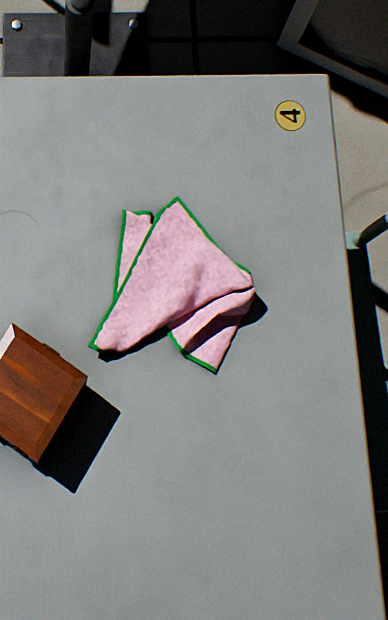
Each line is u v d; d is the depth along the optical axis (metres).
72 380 0.961
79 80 1.127
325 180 1.089
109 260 1.061
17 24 1.966
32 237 1.069
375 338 1.324
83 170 1.093
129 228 1.058
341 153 1.896
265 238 1.069
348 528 0.976
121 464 0.995
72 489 0.988
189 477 0.991
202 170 1.093
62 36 1.965
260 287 1.052
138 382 1.021
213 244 1.049
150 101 1.119
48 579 0.962
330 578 0.962
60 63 1.946
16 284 1.053
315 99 1.119
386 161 1.890
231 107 1.116
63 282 1.054
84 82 1.126
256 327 1.038
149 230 1.052
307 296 1.049
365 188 1.874
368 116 1.919
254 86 1.124
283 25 1.981
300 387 1.019
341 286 1.052
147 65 1.945
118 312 1.039
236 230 1.071
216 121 1.111
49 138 1.105
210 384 1.020
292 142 1.103
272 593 0.958
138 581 0.961
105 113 1.114
